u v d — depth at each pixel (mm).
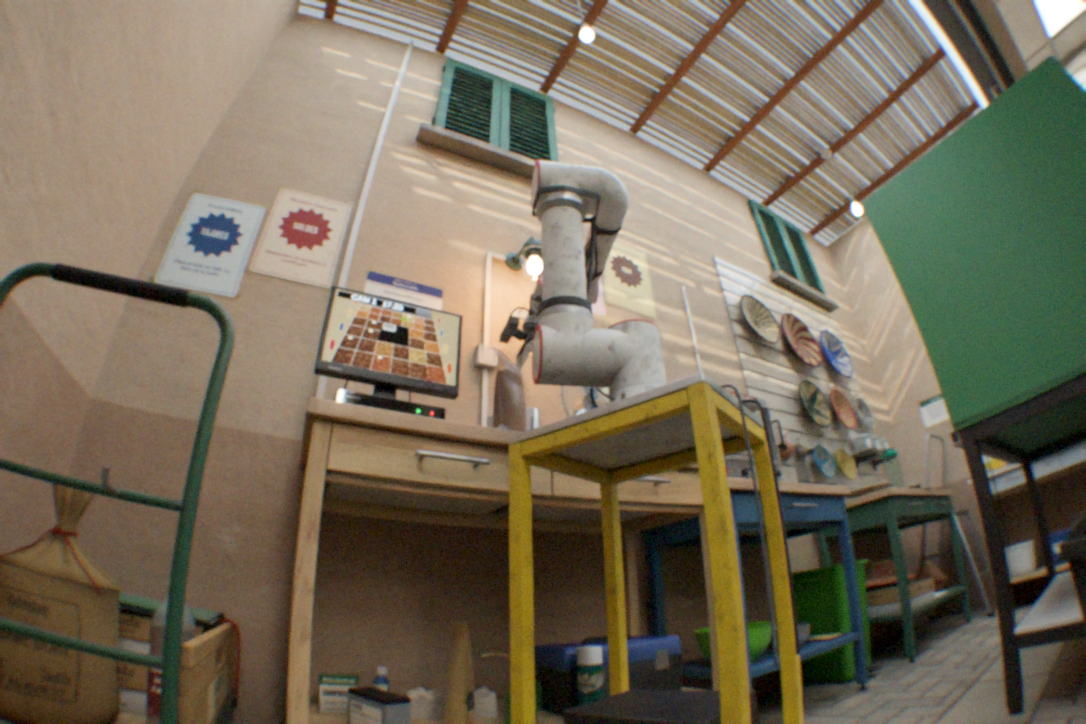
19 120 530
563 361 892
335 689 1000
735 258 3026
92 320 1051
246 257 1526
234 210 1572
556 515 1495
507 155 2244
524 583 773
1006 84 1668
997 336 987
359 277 1706
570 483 1188
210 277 1436
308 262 1632
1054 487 1988
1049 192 840
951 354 1116
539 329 914
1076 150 751
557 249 983
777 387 2593
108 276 621
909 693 1178
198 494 585
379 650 1222
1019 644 749
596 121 2985
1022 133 903
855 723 1076
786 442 2352
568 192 1020
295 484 1319
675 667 1196
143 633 705
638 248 2541
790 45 2480
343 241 1738
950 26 1517
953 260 1133
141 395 1194
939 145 1176
